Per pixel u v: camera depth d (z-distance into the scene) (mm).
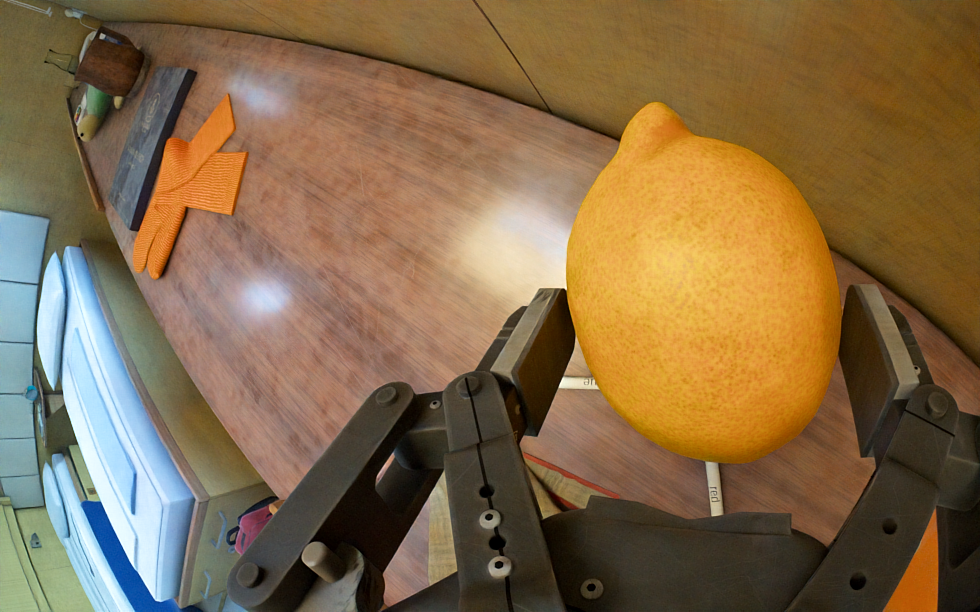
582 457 282
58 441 2200
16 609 999
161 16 683
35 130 1393
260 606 52
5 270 1500
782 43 102
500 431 75
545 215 309
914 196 112
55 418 2139
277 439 418
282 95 465
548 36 197
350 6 277
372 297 372
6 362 1642
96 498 2074
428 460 93
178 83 587
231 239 481
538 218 311
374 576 66
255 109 489
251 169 475
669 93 187
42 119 1404
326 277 399
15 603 1033
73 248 1834
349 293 384
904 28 56
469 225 336
